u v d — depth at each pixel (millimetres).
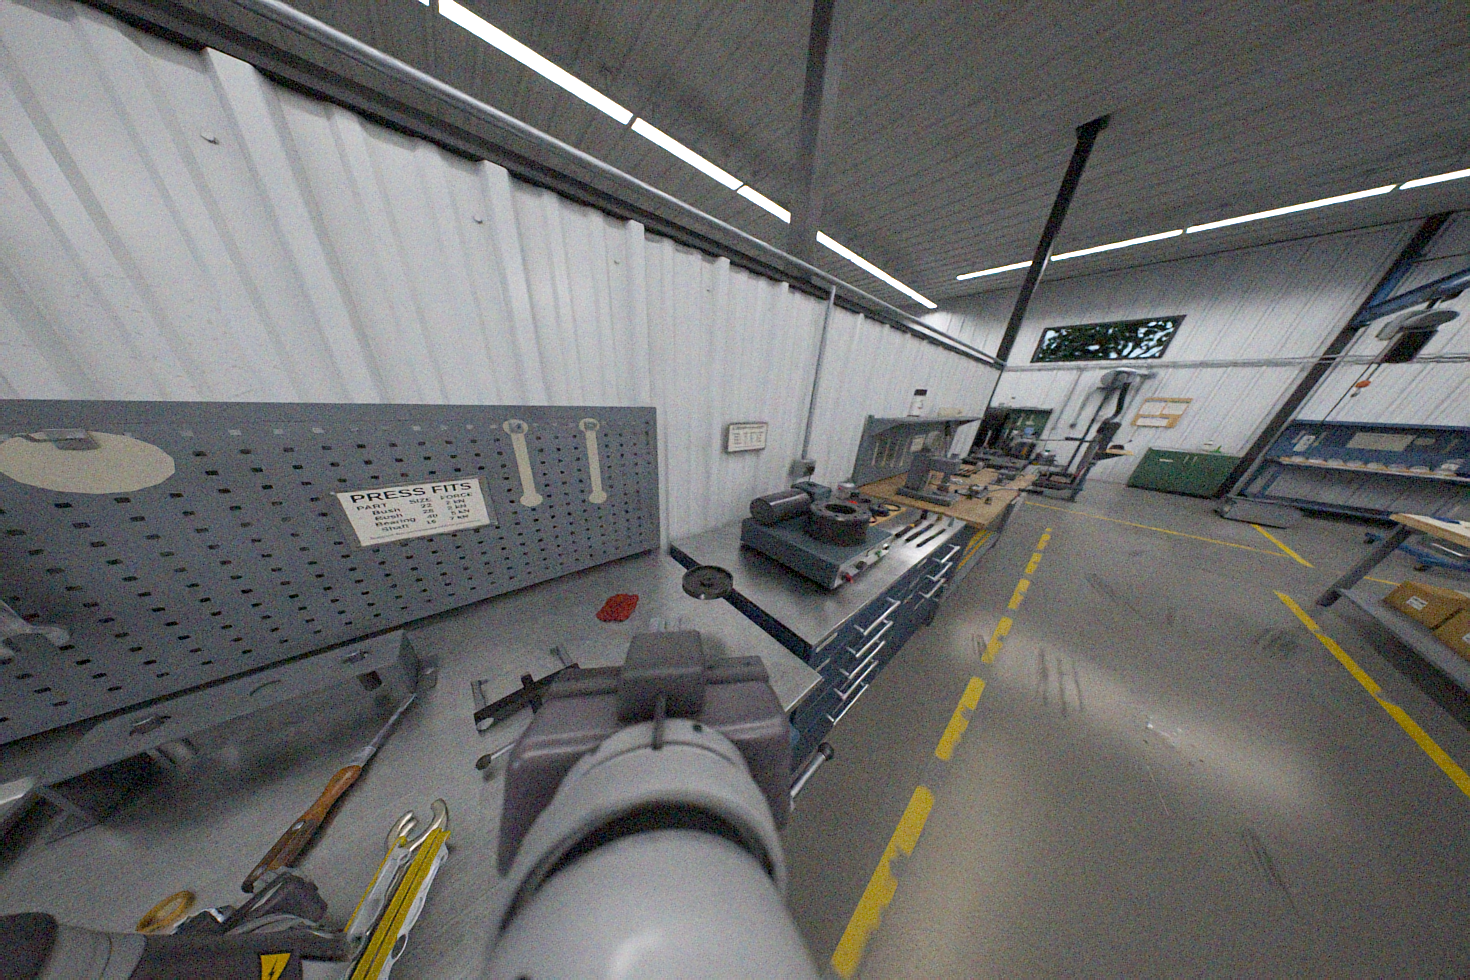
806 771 408
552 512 784
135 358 419
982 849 879
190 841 354
